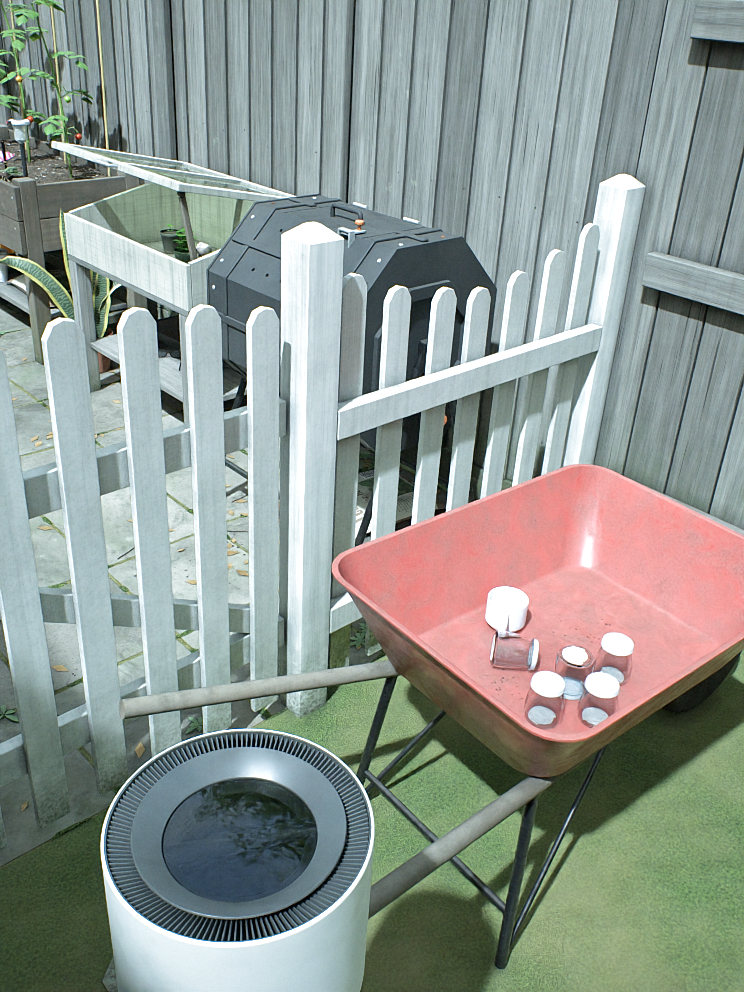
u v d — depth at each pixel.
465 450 2.419
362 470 3.482
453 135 2.892
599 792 2.161
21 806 2.033
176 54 3.816
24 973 1.704
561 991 1.730
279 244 2.667
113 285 4.067
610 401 2.744
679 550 2.039
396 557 1.885
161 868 0.802
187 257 3.532
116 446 1.721
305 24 3.224
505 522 2.065
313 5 3.165
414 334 2.595
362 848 0.825
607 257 2.500
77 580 1.732
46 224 3.964
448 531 1.966
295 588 2.150
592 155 2.552
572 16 2.485
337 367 1.931
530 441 2.617
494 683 1.815
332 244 1.791
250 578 2.069
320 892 0.786
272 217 2.735
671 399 2.592
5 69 4.963
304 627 2.191
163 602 1.902
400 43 2.935
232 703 2.351
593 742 1.543
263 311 1.785
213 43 3.622
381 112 3.088
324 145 3.337
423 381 2.155
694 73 2.280
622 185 2.413
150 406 1.692
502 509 2.058
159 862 0.807
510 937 1.729
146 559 1.826
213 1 3.547
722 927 1.867
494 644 1.831
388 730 2.300
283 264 1.829
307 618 2.184
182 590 2.760
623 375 2.685
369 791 2.058
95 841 1.965
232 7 3.480
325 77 3.233
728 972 1.782
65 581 2.769
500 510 2.054
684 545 2.032
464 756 2.238
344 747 2.242
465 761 2.223
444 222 3.024
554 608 2.043
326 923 0.764
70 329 1.526
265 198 3.212
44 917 1.805
